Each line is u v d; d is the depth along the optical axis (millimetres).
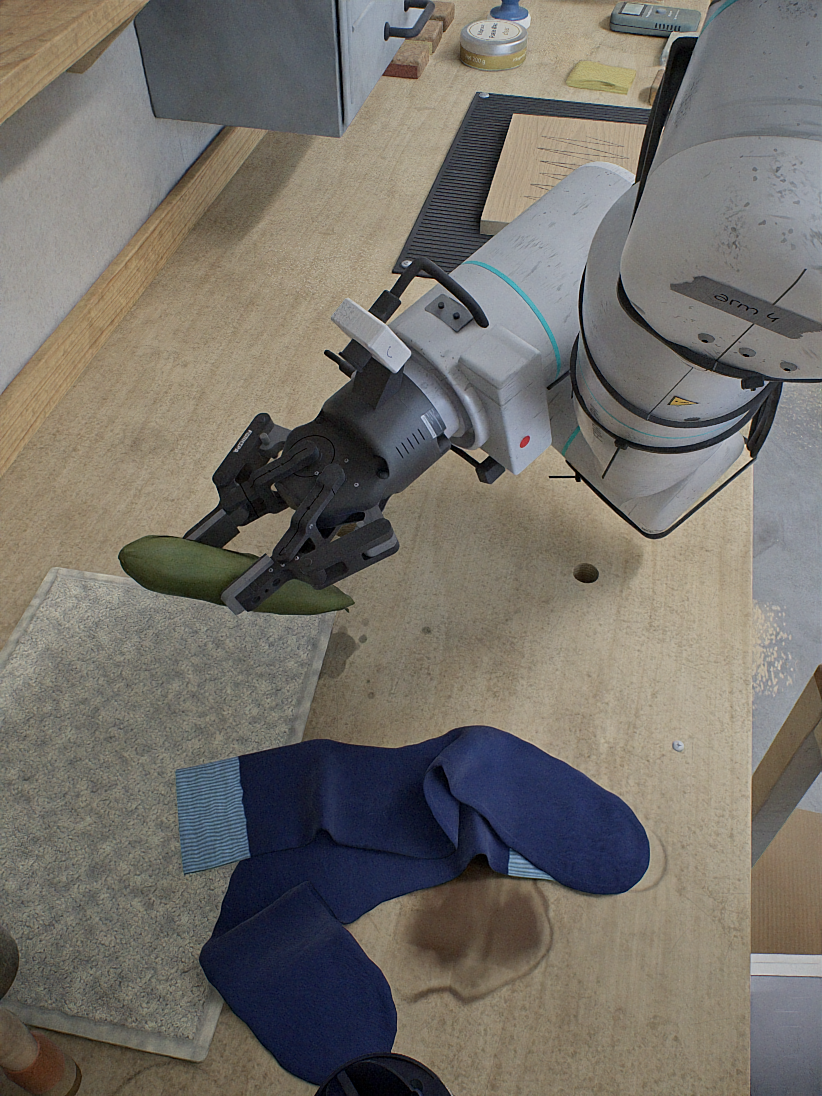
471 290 560
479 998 525
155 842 582
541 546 750
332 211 1103
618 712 648
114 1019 514
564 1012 520
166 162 1024
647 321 329
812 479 2076
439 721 644
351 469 562
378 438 546
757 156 260
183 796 600
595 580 743
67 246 869
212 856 573
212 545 573
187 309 971
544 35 1458
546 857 574
